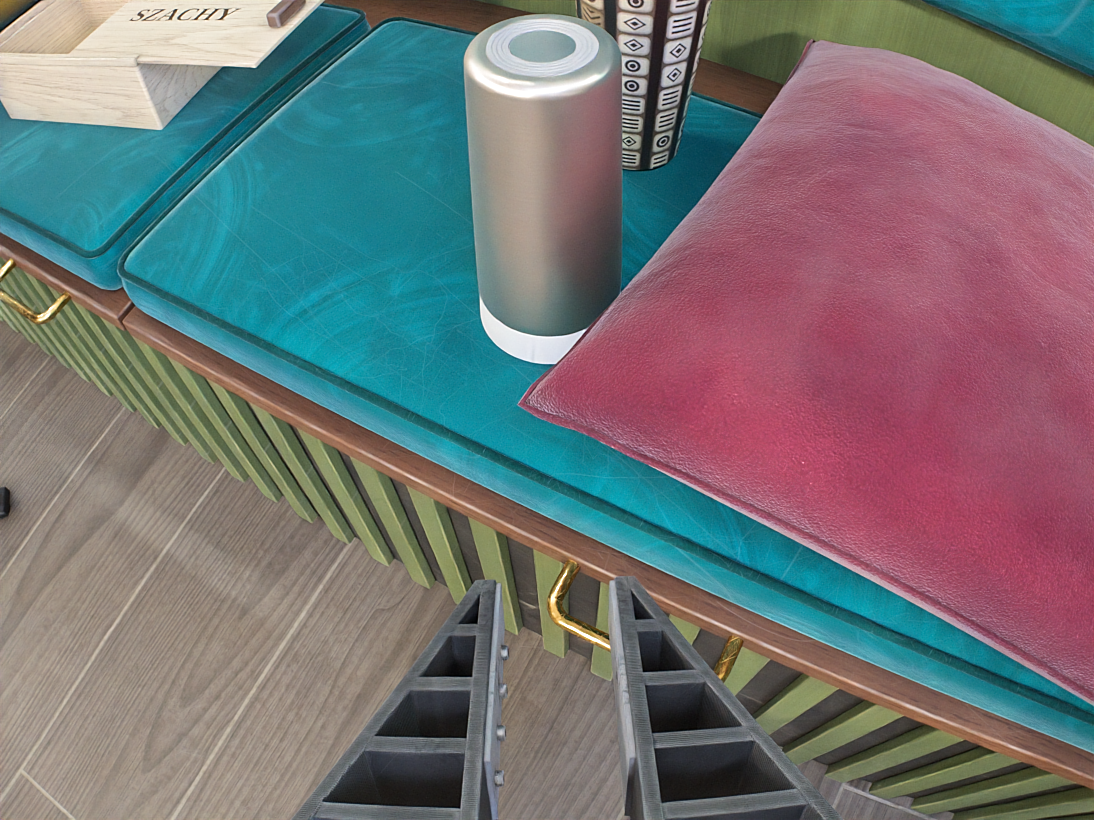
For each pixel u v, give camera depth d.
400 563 0.853
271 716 0.757
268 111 0.592
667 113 0.472
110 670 0.773
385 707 0.124
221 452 0.772
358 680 0.781
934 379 0.292
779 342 0.311
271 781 0.719
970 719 0.372
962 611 0.295
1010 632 0.285
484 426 0.412
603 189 0.343
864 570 0.321
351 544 0.864
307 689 0.774
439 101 0.561
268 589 0.834
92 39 0.529
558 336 0.412
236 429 0.701
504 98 0.293
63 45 0.621
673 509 0.386
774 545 0.374
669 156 0.513
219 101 0.577
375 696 0.773
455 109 0.555
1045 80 0.517
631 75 0.441
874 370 0.296
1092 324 0.296
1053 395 0.283
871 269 0.318
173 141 0.551
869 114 0.378
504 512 0.445
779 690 0.552
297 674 0.783
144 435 0.940
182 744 0.734
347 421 0.477
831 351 0.303
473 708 0.124
